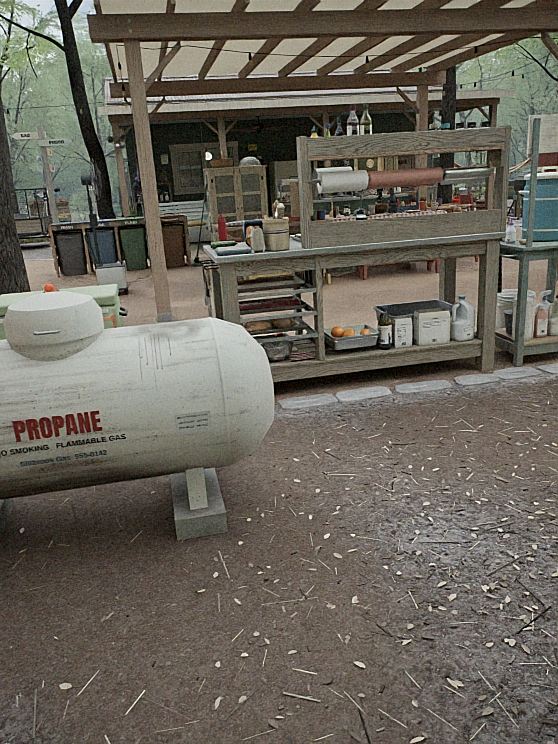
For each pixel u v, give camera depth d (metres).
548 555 2.150
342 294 6.918
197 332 2.309
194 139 13.533
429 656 1.742
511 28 5.954
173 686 1.693
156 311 6.653
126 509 2.632
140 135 5.581
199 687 1.684
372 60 8.976
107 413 2.137
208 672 1.733
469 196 8.336
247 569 2.176
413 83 9.569
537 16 5.972
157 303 6.056
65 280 9.333
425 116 9.797
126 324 6.126
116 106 10.454
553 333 4.190
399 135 3.488
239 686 1.678
